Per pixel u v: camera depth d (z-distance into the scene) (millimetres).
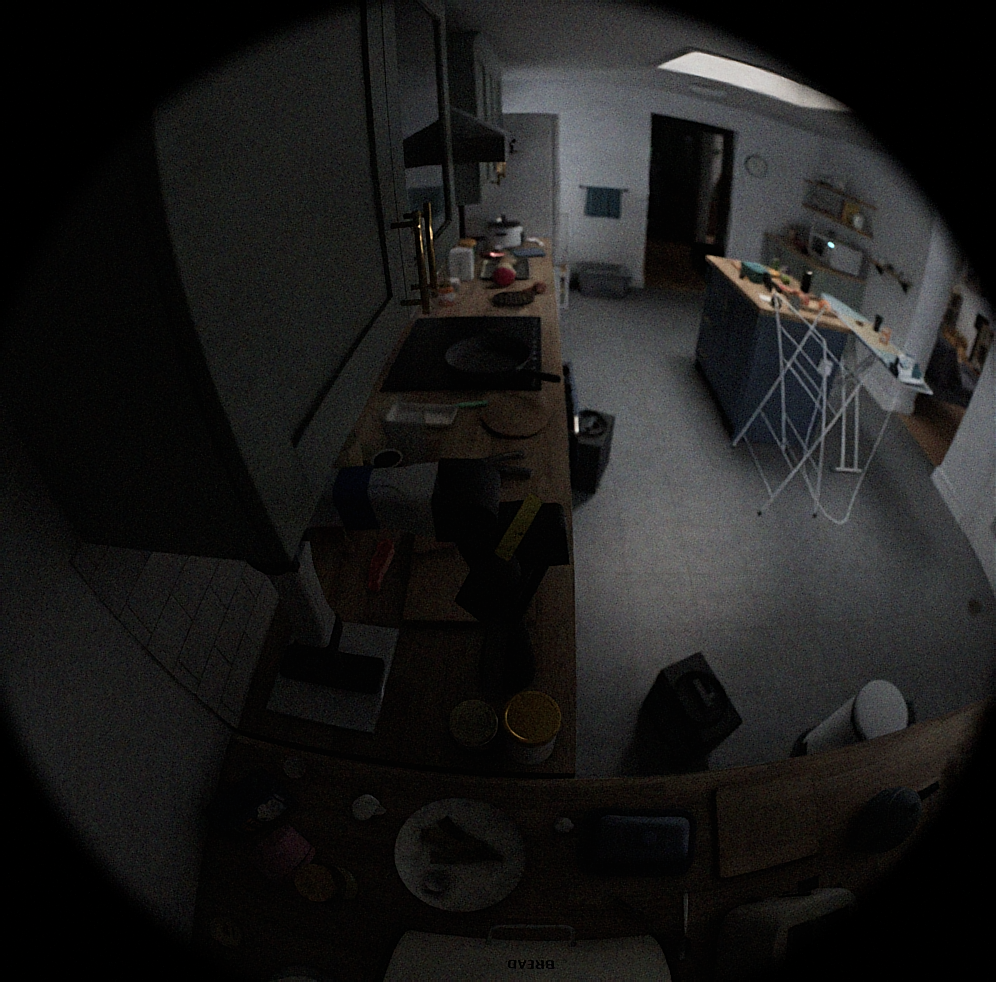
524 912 539
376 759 736
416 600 935
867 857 481
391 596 970
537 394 1468
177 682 611
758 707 1606
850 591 1934
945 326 4915
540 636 896
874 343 2024
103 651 454
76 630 407
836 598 1917
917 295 2343
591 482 2418
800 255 3302
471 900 547
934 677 1504
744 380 2471
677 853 542
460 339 1751
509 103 3326
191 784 593
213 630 719
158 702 556
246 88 211
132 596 519
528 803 674
